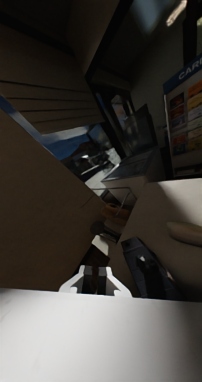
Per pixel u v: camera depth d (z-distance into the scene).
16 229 0.628
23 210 0.659
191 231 0.182
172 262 0.196
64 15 0.828
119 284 0.071
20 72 0.655
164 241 0.236
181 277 0.173
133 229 0.309
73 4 0.784
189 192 0.322
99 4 0.736
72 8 0.801
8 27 0.637
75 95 1.004
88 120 1.160
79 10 0.795
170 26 1.459
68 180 0.925
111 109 1.692
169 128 1.103
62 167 0.884
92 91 1.252
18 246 0.633
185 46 0.984
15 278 0.616
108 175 1.271
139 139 1.575
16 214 0.631
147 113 1.365
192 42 0.701
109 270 0.089
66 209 0.898
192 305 0.052
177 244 0.217
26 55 0.707
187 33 0.694
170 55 1.659
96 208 1.202
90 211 1.124
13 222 0.619
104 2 0.721
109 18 0.766
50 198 0.795
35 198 0.715
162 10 1.240
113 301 0.051
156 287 0.126
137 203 0.408
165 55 1.680
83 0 0.751
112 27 0.793
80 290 0.073
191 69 0.777
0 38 0.606
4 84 0.598
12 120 0.634
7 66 0.606
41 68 0.757
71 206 0.939
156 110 2.350
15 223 0.626
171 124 1.061
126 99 1.991
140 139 1.568
